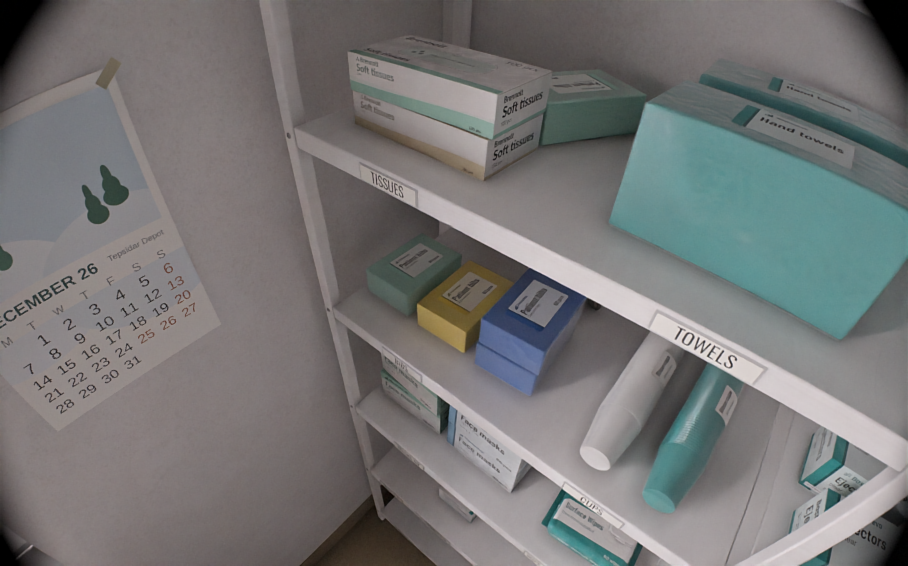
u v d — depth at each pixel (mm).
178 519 897
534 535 897
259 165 674
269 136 662
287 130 610
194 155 584
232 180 650
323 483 1348
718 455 651
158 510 837
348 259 945
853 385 312
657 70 626
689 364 778
